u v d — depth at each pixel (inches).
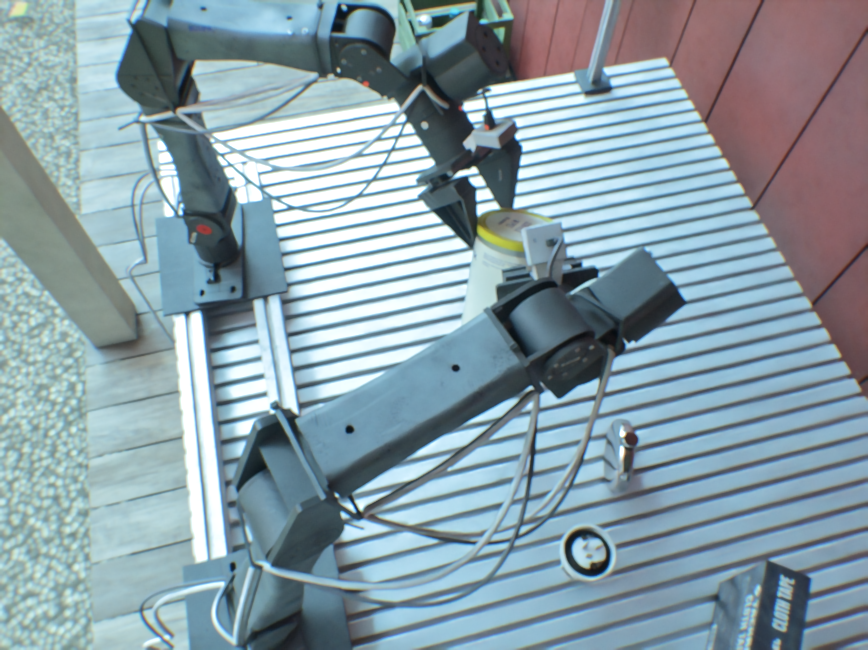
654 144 53.57
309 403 42.64
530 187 50.76
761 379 44.24
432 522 39.50
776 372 44.04
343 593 22.13
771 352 44.65
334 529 22.30
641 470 41.22
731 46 54.09
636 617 37.31
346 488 20.69
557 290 21.91
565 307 21.48
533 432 21.98
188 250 45.27
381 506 21.50
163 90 31.14
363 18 29.18
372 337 45.10
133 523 72.76
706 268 47.67
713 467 40.91
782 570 32.44
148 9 29.94
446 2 105.75
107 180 94.56
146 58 29.85
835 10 43.62
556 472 41.05
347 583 22.04
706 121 59.82
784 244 53.07
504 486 40.10
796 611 31.59
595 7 74.70
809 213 49.72
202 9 29.57
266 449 21.04
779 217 52.97
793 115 49.19
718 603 36.86
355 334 44.64
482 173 35.04
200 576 35.66
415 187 50.94
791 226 51.87
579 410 42.46
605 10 50.49
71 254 68.14
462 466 40.62
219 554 36.43
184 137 34.42
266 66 105.77
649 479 40.48
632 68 56.99
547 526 39.06
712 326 45.48
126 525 72.64
